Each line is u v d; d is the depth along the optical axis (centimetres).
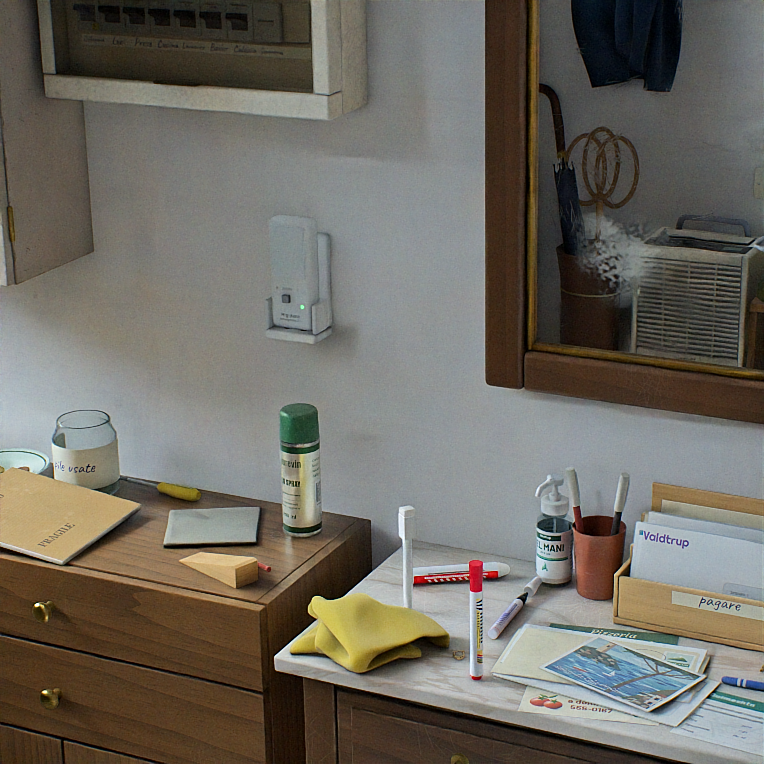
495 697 204.9
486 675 209.6
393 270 234.4
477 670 208.0
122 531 243.7
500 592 229.3
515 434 233.9
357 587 231.4
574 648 213.6
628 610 219.3
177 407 255.8
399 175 230.0
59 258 247.0
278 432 249.6
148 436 259.5
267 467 252.2
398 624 214.8
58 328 260.7
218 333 249.1
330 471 247.8
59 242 246.6
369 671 211.0
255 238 242.0
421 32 223.0
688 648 213.4
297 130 234.4
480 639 206.9
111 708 236.9
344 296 238.7
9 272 238.1
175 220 246.6
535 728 202.3
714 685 205.9
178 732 233.2
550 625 220.6
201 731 231.4
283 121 234.9
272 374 247.2
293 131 234.7
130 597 230.0
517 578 232.9
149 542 240.3
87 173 250.2
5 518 243.7
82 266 255.6
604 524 229.2
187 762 234.0
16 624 239.7
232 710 228.2
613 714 200.9
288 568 232.2
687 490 223.7
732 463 222.1
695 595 214.9
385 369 239.3
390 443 242.4
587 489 231.7
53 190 243.9
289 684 230.9
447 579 231.6
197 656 228.1
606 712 201.4
